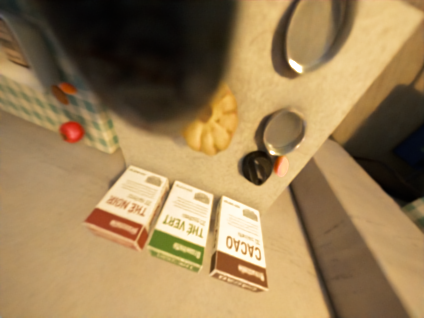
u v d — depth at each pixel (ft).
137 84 0.180
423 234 1.549
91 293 0.994
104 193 1.523
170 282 1.174
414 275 1.094
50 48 1.035
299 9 0.443
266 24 0.486
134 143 0.998
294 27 0.470
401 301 0.936
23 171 1.415
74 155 1.731
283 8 0.454
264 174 0.764
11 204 1.195
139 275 1.146
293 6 0.446
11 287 0.888
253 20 0.487
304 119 0.604
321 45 0.482
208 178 1.051
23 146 1.602
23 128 1.770
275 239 1.744
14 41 1.014
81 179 1.551
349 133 3.189
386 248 1.223
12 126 1.738
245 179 0.972
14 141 1.608
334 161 2.270
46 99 1.364
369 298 1.115
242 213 1.083
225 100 0.449
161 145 0.951
